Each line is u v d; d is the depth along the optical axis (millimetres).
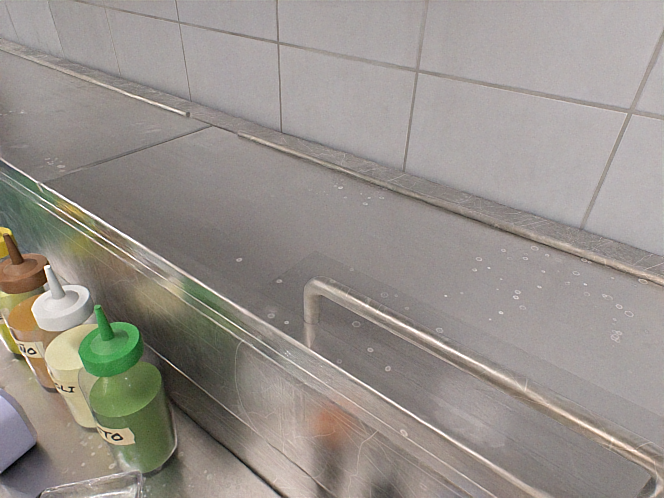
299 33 554
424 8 450
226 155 529
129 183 465
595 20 371
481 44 431
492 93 445
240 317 322
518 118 440
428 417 249
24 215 563
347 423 305
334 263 362
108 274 470
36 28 963
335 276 349
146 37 745
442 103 481
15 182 524
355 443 310
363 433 298
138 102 677
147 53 763
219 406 441
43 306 420
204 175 485
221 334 366
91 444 480
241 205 435
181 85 745
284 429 372
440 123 492
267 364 340
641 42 359
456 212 433
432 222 418
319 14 525
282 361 323
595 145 410
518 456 232
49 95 691
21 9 966
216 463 466
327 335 298
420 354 286
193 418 508
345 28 513
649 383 273
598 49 378
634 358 289
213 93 704
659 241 413
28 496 437
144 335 486
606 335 305
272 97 630
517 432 243
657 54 357
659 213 403
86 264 500
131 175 480
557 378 274
